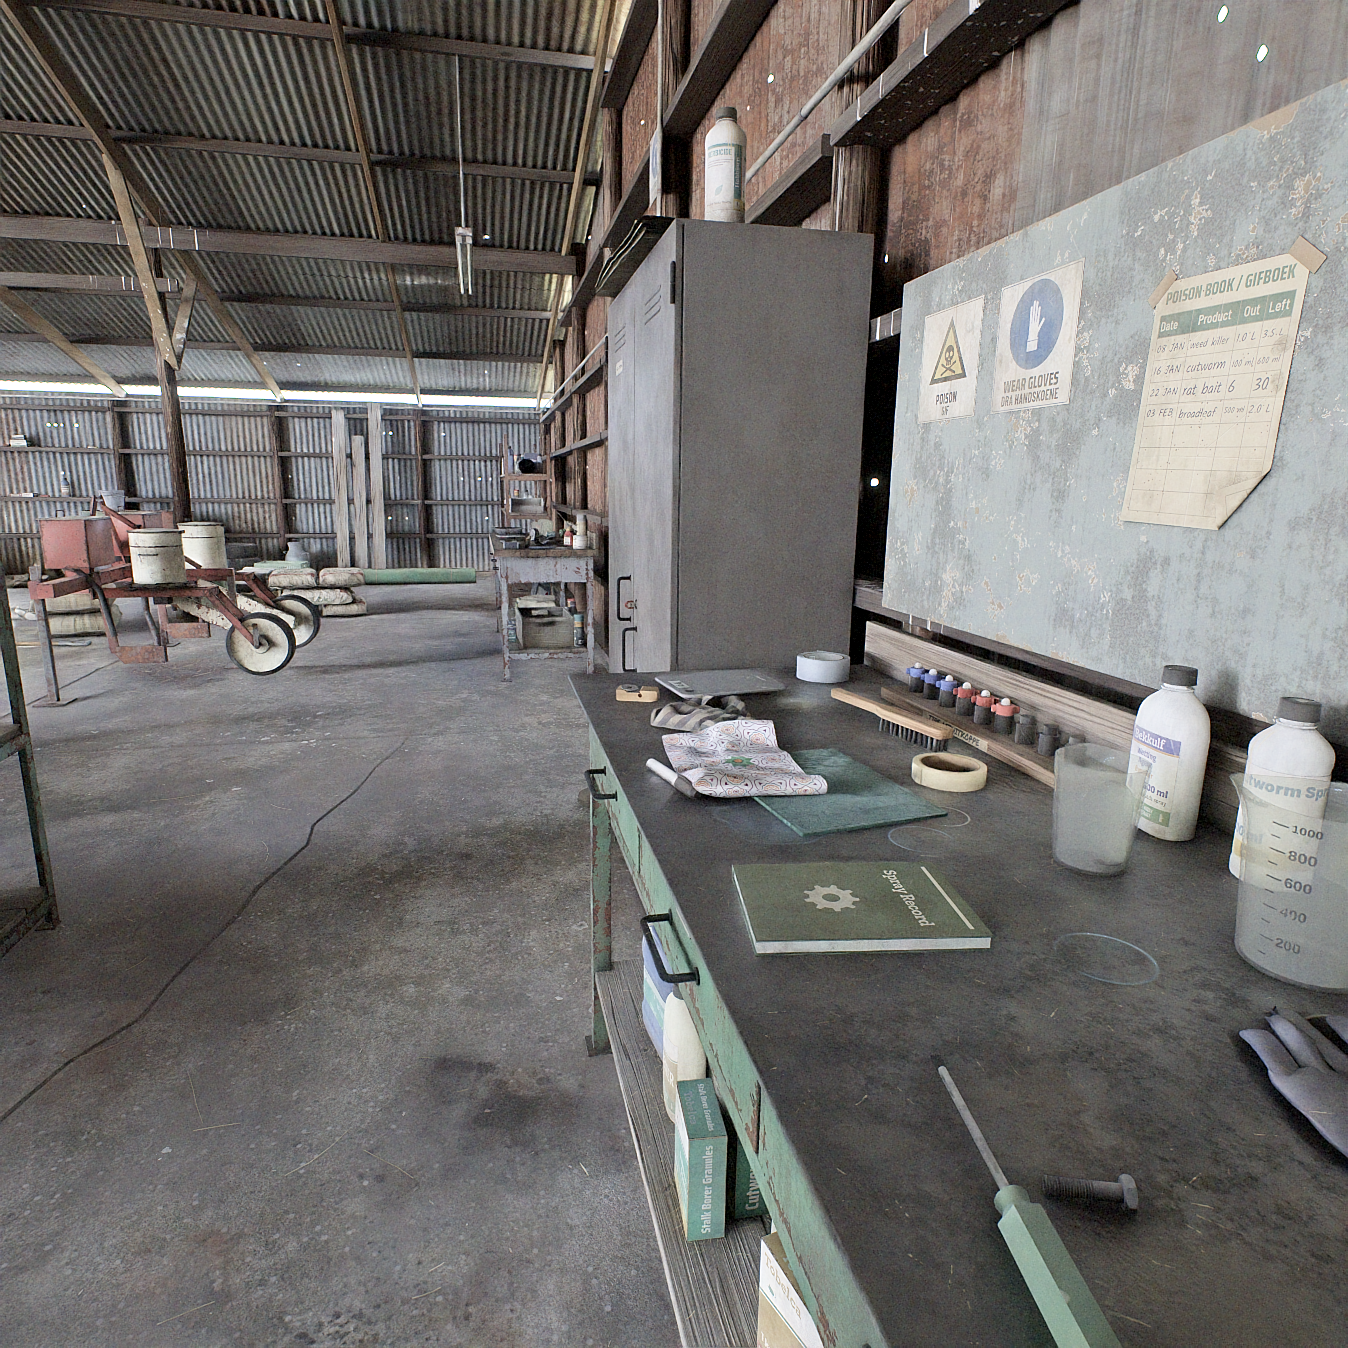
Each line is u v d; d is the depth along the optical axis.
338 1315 1.297
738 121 3.242
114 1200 1.498
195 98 5.680
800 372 1.881
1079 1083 0.572
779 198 2.453
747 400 1.869
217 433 10.843
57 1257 1.387
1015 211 1.621
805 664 1.751
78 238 6.641
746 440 1.888
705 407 1.852
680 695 1.562
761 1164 0.711
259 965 2.231
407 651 6.411
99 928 2.404
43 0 4.763
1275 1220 0.466
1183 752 0.947
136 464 10.725
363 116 5.928
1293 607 0.916
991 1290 0.423
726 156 1.771
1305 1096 0.544
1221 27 1.168
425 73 5.542
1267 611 0.946
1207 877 0.881
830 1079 0.573
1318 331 0.878
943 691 1.467
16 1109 1.716
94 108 5.731
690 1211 1.189
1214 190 0.994
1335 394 0.863
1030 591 1.352
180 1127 1.669
